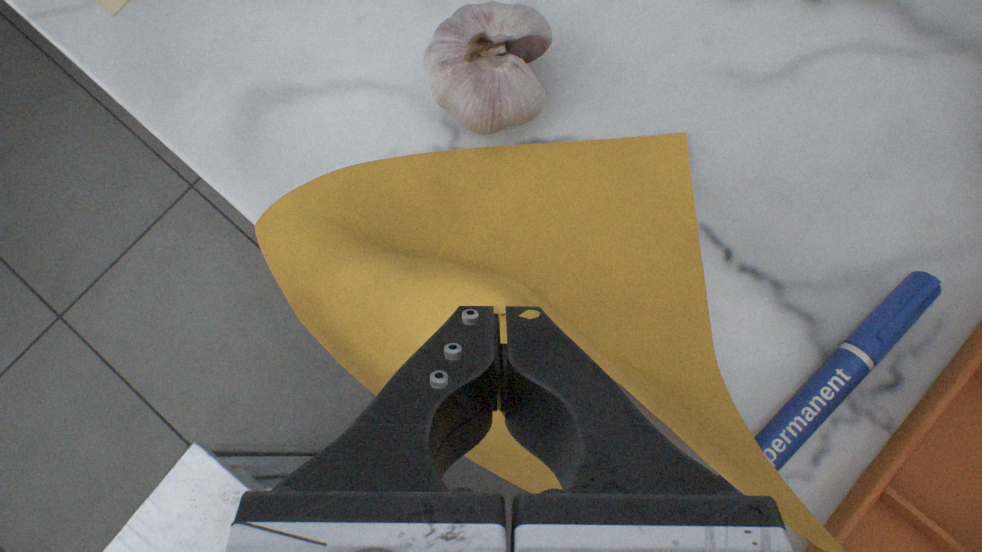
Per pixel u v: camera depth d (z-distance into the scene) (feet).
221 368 4.137
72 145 4.459
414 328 0.737
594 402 0.513
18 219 4.368
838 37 1.164
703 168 1.125
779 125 1.136
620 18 1.184
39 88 4.549
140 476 4.024
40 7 1.223
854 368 1.006
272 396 4.094
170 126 1.169
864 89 1.144
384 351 0.806
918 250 1.087
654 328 1.062
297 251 1.015
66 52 1.204
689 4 1.185
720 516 0.399
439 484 0.452
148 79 1.188
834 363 1.016
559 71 1.168
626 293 1.083
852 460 1.026
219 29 1.203
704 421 0.908
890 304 1.031
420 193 1.123
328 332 0.927
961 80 1.142
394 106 1.164
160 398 4.112
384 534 0.388
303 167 1.147
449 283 0.711
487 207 1.120
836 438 1.033
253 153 1.155
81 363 4.170
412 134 1.153
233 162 1.153
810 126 1.134
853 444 1.031
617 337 1.026
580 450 0.476
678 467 0.466
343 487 0.449
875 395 1.044
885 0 1.175
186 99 1.178
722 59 1.163
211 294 4.232
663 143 1.128
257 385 4.110
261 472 2.954
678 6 1.185
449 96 1.065
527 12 1.056
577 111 1.152
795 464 1.028
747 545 0.386
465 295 0.676
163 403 4.105
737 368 1.059
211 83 1.183
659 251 1.096
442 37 1.061
